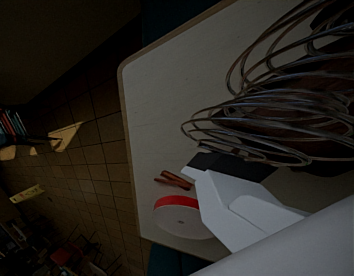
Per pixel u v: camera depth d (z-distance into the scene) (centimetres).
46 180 225.2
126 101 24.0
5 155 278.7
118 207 149.8
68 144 141.6
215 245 29.2
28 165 235.8
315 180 16.3
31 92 110.6
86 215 208.1
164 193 29.6
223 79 16.3
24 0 45.7
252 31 13.5
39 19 52.7
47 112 133.9
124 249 195.3
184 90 18.8
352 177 14.7
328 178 15.7
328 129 8.3
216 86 16.9
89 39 65.5
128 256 199.8
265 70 14.3
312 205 17.6
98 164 131.4
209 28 14.9
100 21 57.0
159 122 22.7
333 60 9.2
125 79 22.3
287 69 12.5
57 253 183.6
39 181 246.1
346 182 15.1
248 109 16.4
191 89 18.3
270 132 10.2
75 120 118.4
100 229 205.9
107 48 72.7
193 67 17.2
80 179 164.1
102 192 152.1
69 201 216.8
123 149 105.8
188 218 23.5
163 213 26.2
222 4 13.7
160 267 65.5
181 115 20.5
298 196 17.9
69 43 66.3
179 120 21.0
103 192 151.0
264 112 11.0
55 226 350.6
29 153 207.7
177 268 63.8
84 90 98.1
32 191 242.0
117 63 77.3
